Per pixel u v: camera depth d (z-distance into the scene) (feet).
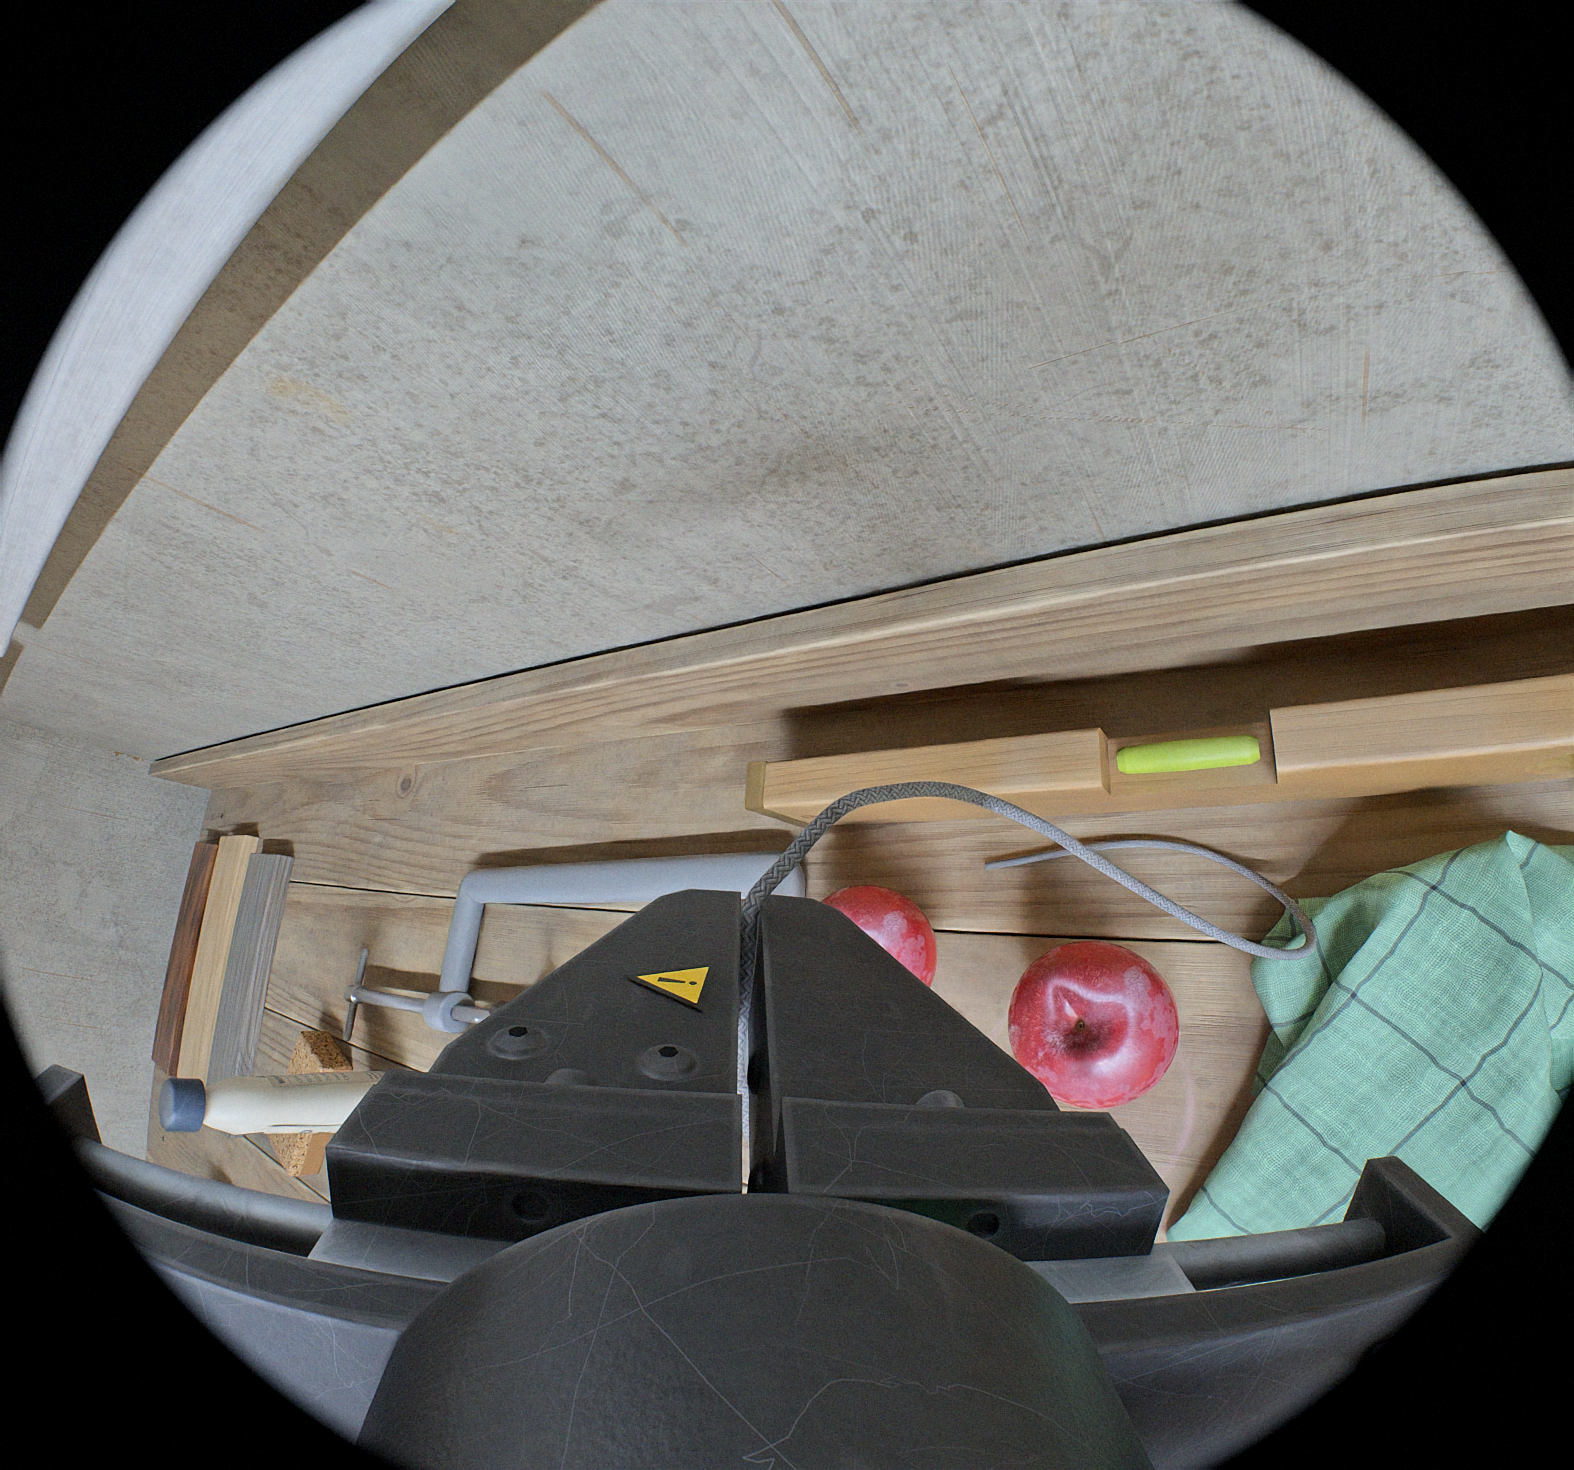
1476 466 0.658
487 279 0.575
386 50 0.297
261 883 2.464
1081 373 0.630
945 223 0.503
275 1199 0.194
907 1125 0.220
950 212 0.494
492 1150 0.186
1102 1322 0.170
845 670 1.152
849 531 0.912
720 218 0.513
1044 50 0.377
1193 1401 0.168
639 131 0.449
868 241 0.524
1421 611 0.803
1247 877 0.930
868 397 0.686
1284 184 0.432
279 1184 2.010
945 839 1.180
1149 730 1.055
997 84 0.402
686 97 0.426
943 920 1.143
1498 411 0.580
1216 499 0.780
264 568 1.122
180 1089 1.354
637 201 0.502
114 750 2.947
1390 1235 0.218
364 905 2.120
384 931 2.018
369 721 1.794
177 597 1.254
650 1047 0.283
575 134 0.452
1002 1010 1.055
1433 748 0.709
